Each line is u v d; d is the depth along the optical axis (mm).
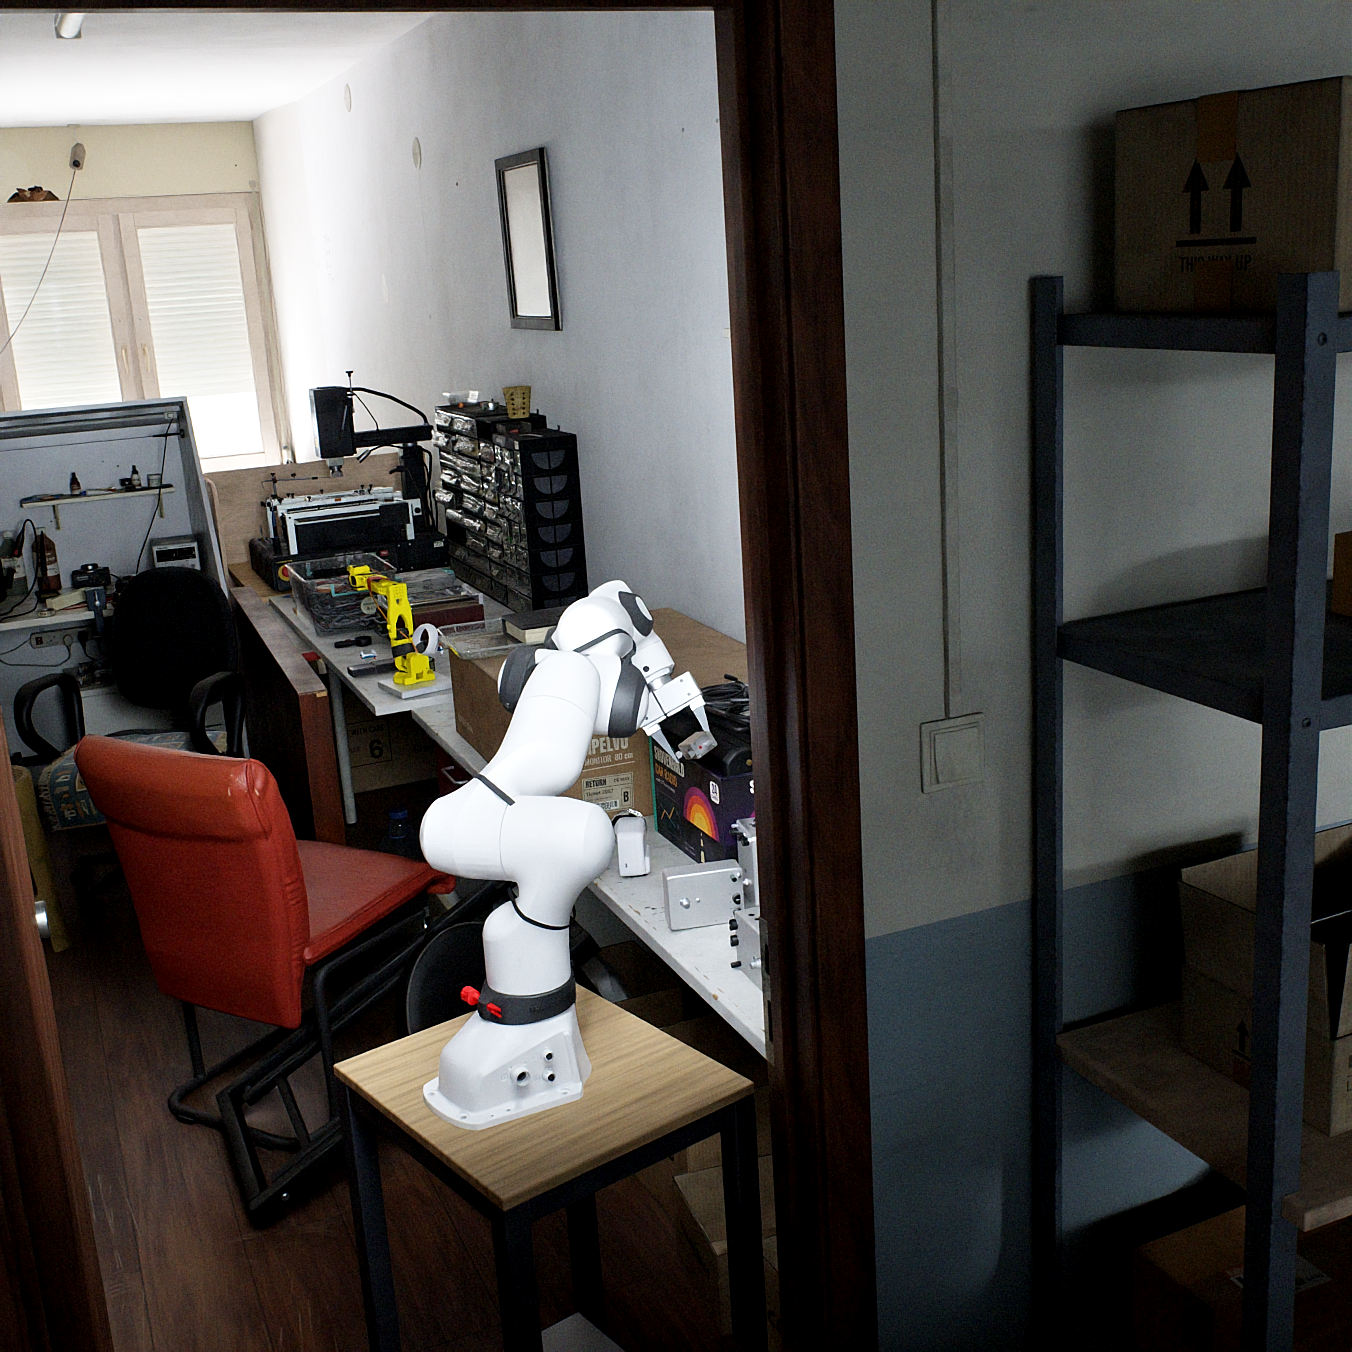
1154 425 1783
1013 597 1757
